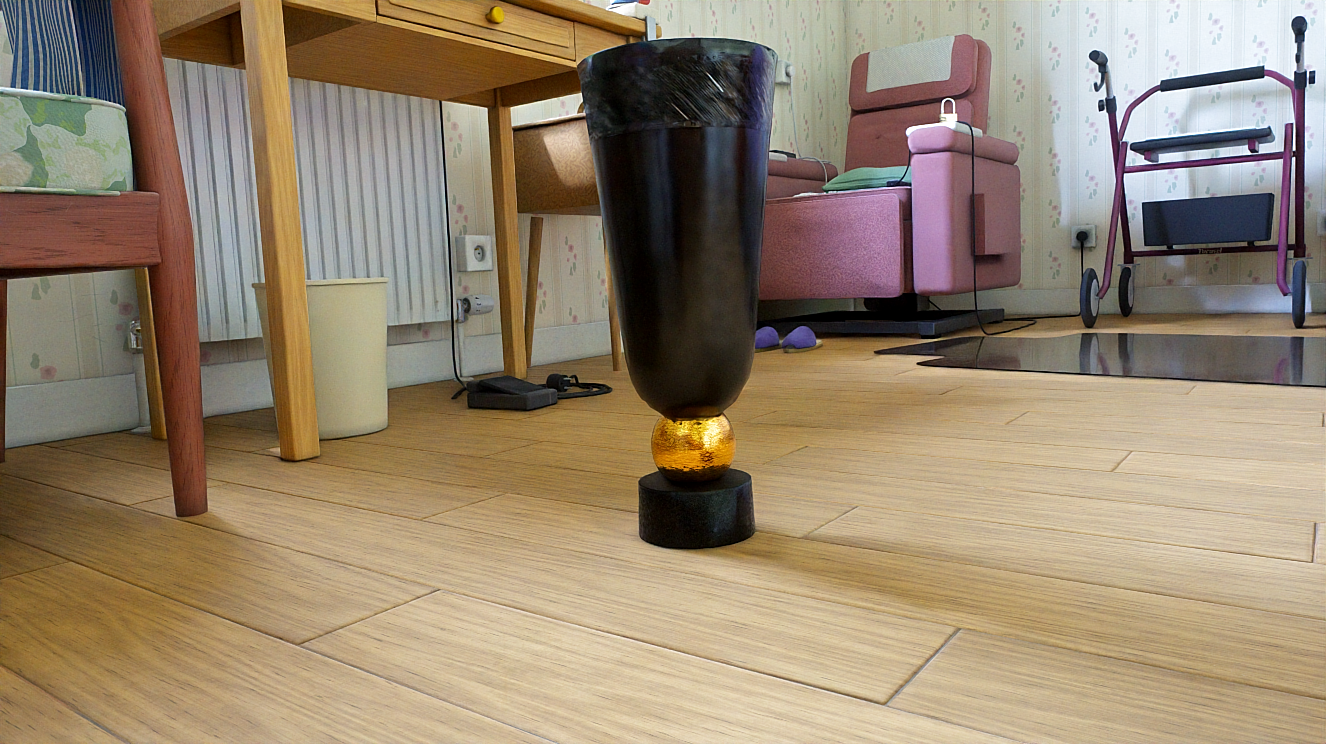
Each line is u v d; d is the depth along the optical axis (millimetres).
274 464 1243
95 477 1210
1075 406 1417
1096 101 3398
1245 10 3095
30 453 1423
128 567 802
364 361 1438
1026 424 1285
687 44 705
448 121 2203
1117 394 1516
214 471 1214
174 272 940
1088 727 458
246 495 1063
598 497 977
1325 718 457
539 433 1393
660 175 728
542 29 1623
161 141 937
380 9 1353
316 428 1276
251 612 676
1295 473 944
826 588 672
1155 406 1384
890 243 2700
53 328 1534
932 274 2673
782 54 3509
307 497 1041
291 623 650
